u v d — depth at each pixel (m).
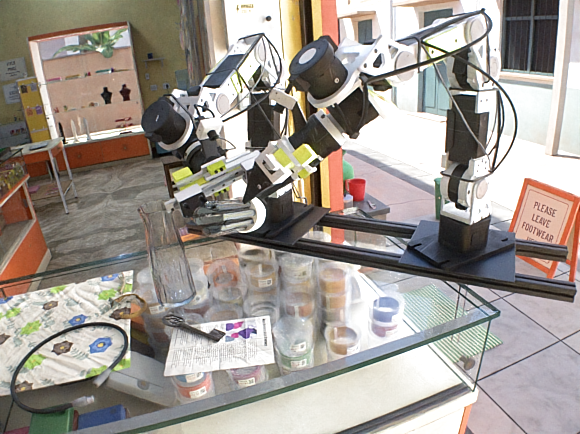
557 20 4.778
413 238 0.891
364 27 9.657
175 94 0.704
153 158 6.135
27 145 4.109
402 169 4.699
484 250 0.797
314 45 0.478
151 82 6.039
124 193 4.599
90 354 0.646
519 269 2.529
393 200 3.799
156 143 6.066
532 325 2.014
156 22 5.709
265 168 0.499
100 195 4.610
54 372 0.604
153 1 5.570
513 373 1.726
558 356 1.782
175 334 0.691
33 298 0.817
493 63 0.638
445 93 7.425
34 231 2.896
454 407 0.768
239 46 0.842
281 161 0.506
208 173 0.648
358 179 2.617
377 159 5.161
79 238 3.479
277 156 0.506
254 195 0.531
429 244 0.838
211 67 1.743
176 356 0.638
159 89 6.124
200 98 0.667
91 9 5.301
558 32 4.340
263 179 0.506
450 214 0.795
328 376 0.590
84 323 0.717
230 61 0.790
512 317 2.094
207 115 0.690
